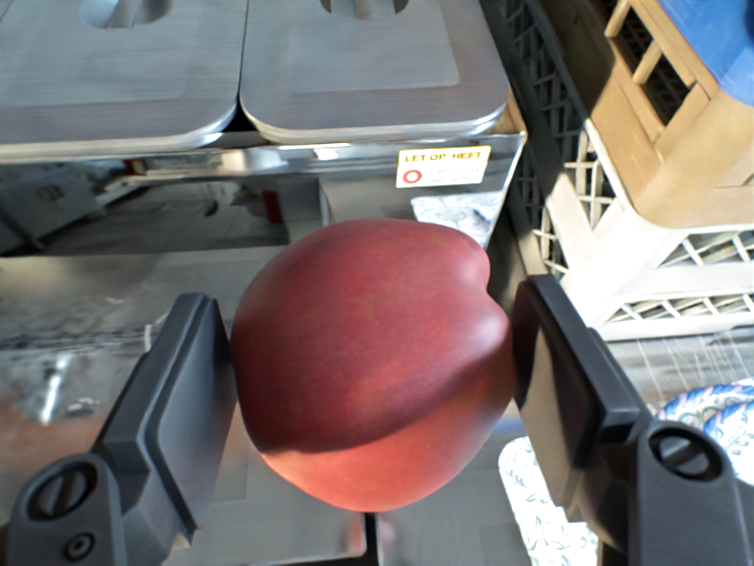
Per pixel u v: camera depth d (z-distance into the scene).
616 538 0.076
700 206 0.296
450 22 0.343
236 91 0.301
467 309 0.088
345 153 0.291
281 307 0.092
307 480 0.096
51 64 0.310
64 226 0.326
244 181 0.304
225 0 0.357
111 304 0.420
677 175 0.286
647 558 0.056
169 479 0.078
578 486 0.083
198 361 0.091
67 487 0.068
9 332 0.447
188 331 0.092
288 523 0.396
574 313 0.091
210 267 0.384
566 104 0.412
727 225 0.320
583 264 0.398
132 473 0.074
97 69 0.308
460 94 0.300
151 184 0.299
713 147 0.261
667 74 0.401
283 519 0.398
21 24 0.337
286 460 0.094
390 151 0.293
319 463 0.090
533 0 0.467
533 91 0.479
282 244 0.366
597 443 0.075
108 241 0.344
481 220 0.362
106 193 0.302
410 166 0.305
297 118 0.287
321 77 0.306
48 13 0.342
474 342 0.087
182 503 0.082
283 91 0.299
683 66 0.270
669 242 0.332
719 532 0.058
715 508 0.061
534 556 0.383
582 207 0.397
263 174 0.300
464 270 0.092
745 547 0.057
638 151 0.316
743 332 0.496
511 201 0.561
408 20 0.343
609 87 0.345
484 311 0.089
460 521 0.399
